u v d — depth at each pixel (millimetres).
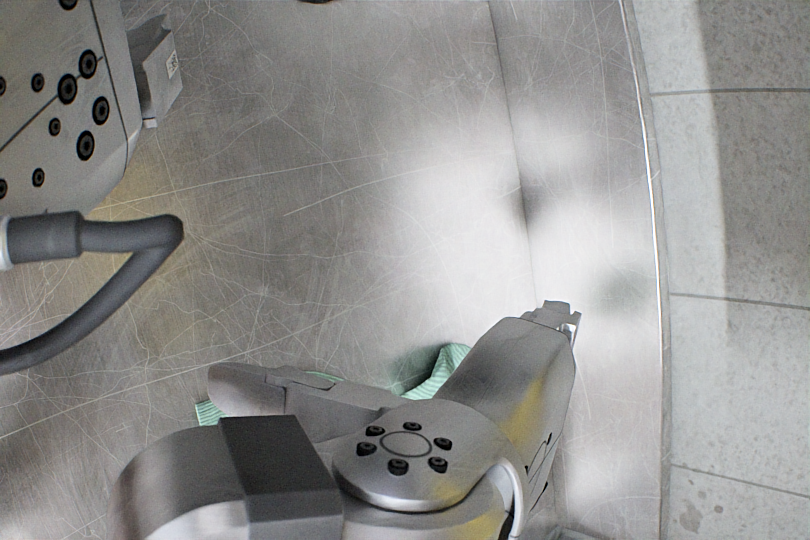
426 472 143
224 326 400
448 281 550
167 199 352
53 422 325
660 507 645
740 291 508
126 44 135
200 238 374
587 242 578
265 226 407
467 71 519
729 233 493
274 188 406
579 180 553
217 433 142
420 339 537
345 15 413
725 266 509
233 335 406
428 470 144
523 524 180
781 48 374
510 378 201
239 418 148
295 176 416
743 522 600
